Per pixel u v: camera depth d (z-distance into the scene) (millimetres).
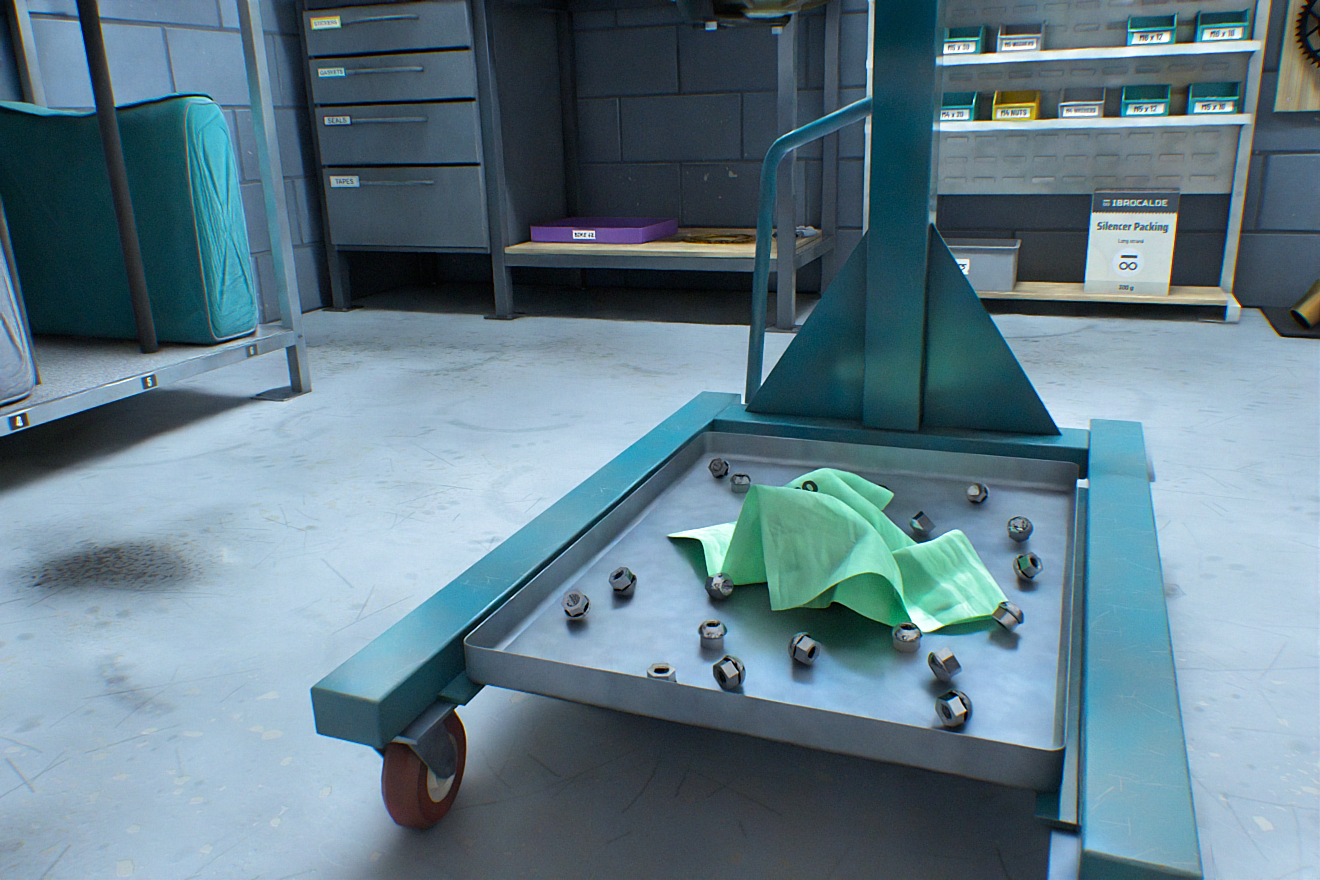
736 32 3077
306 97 3117
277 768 948
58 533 1518
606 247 2879
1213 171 2711
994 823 843
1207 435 1772
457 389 2240
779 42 2498
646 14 3160
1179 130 2713
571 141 3296
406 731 769
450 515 1534
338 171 3042
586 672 771
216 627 1217
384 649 807
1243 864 789
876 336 1274
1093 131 2788
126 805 903
